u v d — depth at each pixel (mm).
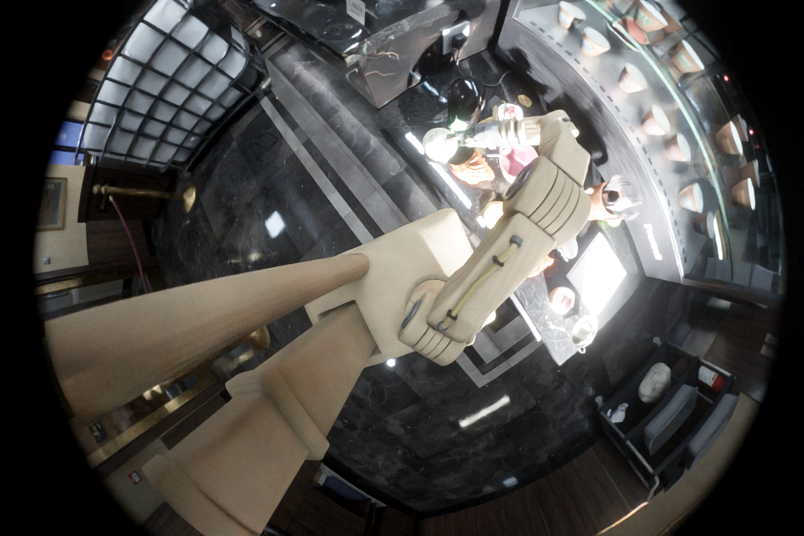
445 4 230
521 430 1279
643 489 438
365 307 488
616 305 493
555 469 1216
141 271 691
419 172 587
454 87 368
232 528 53
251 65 875
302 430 192
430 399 1300
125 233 1083
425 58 387
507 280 211
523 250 193
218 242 1325
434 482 1429
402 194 1162
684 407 576
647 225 366
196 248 1364
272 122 1172
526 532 788
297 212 1231
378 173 1159
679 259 294
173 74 445
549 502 944
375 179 1165
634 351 1117
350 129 1139
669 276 347
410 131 497
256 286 152
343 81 535
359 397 1350
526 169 182
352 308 490
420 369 1277
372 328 493
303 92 1127
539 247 186
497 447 1317
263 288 158
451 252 458
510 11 251
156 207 1289
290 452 166
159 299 71
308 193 1210
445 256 460
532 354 1201
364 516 1185
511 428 1283
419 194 1154
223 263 1340
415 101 484
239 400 171
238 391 191
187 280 1422
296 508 864
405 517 1401
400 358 1280
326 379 292
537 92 442
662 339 1070
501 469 1351
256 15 507
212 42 487
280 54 1089
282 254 1274
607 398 1184
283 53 1086
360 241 1215
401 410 1333
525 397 1241
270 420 170
